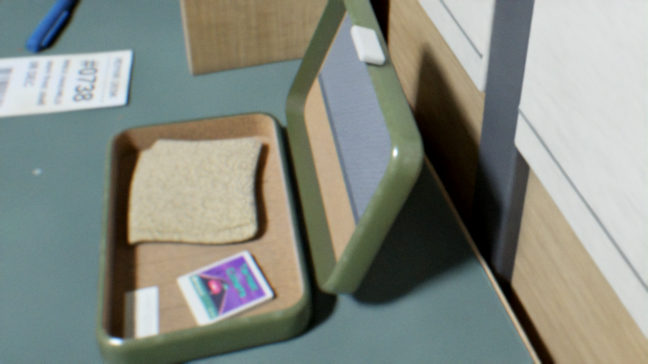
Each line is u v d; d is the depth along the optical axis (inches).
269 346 15.46
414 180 14.37
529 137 15.35
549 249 16.47
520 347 16.10
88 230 17.17
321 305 16.34
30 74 20.87
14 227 17.01
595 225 13.57
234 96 21.22
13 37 22.12
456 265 17.57
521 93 15.59
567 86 13.69
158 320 15.45
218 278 16.20
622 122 12.30
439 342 15.97
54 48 21.94
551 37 13.93
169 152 18.55
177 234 16.85
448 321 16.39
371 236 14.74
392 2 23.38
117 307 15.58
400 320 16.28
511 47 15.64
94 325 15.39
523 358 15.90
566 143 14.04
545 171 14.96
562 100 13.93
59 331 15.20
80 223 17.29
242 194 17.74
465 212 20.61
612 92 12.43
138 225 16.76
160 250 16.77
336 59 18.54
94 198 17.89
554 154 14.51
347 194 16.51
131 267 16.38
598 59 12.65
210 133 19.38
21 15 22.96
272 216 17.86
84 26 22.89
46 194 17.82
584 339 15.69
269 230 17.54
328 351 15.53
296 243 16.52
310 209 17.11
